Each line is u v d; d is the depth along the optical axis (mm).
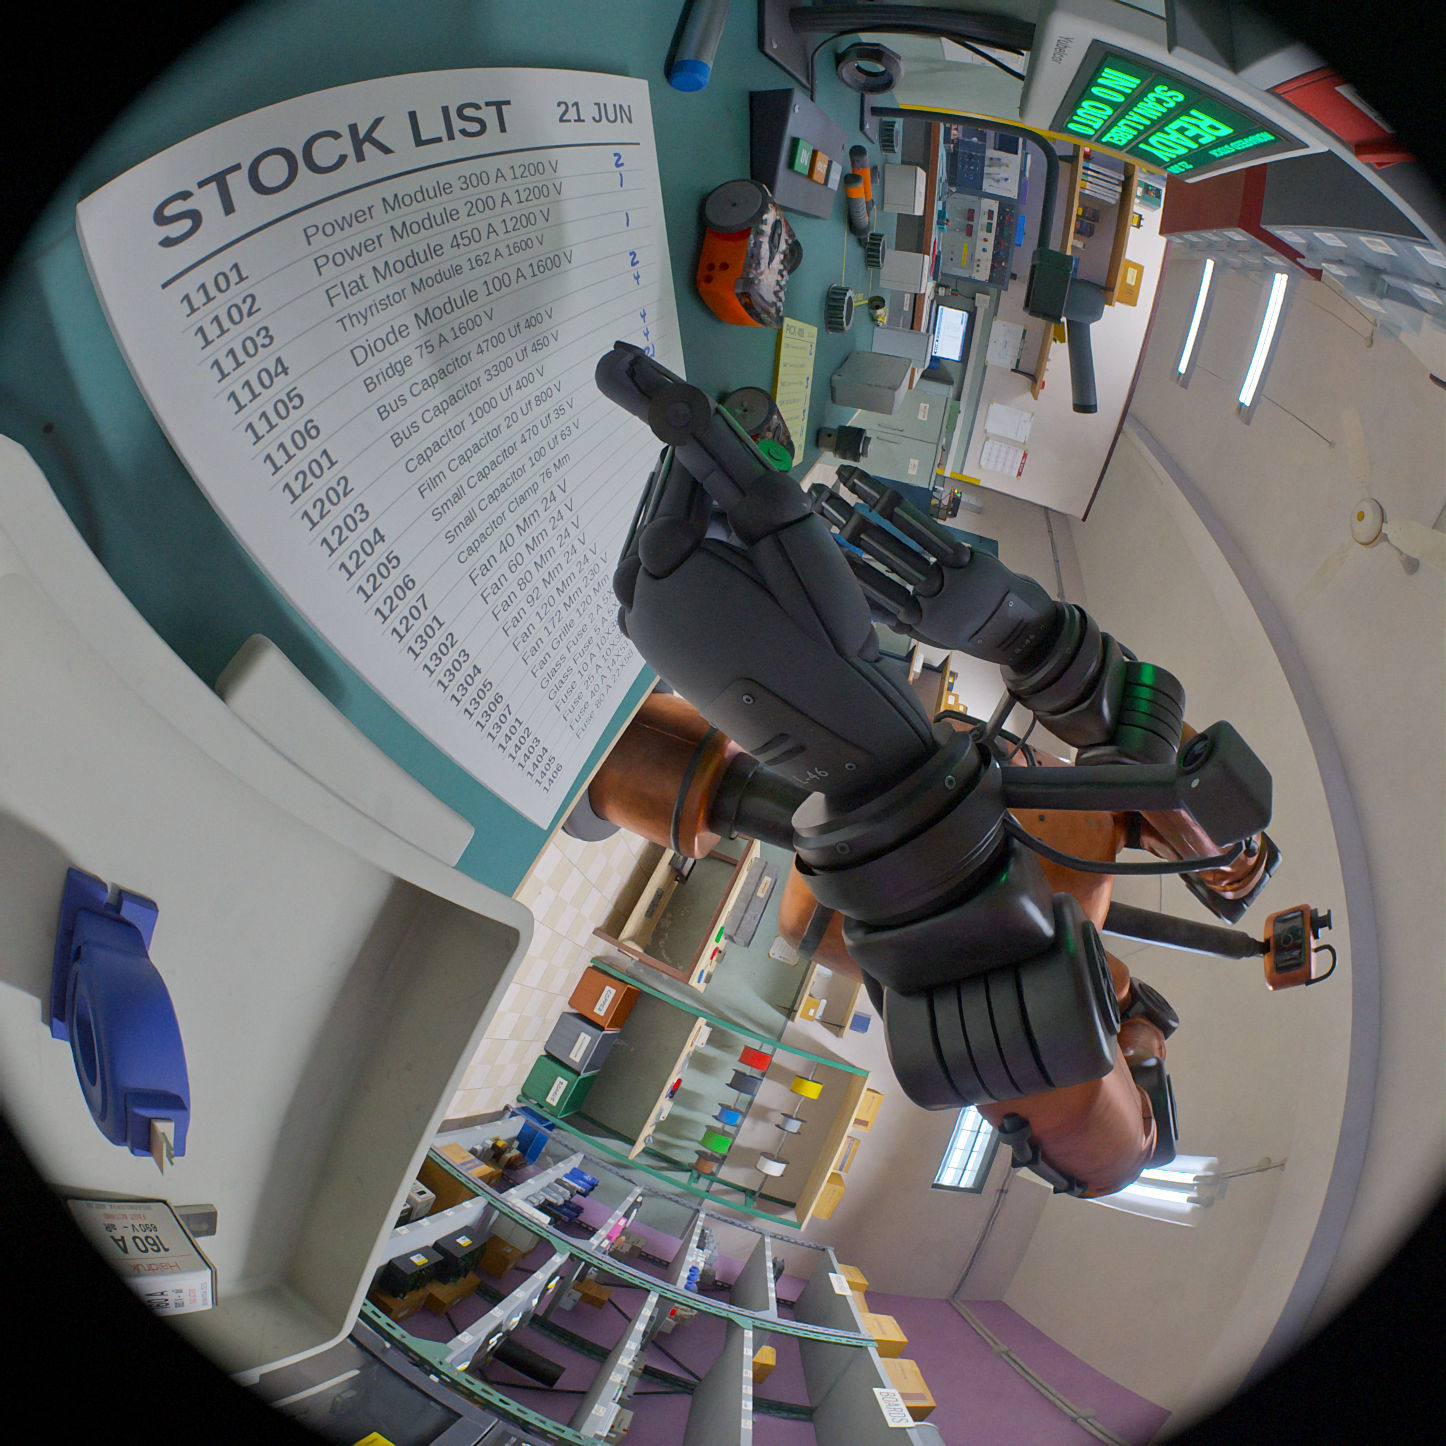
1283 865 1289
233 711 54
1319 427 1155
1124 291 1429
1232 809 70
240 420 55
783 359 345
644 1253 1300
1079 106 103
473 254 88
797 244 223
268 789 63
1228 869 241
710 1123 2137
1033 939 106
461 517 132
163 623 56
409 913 157
